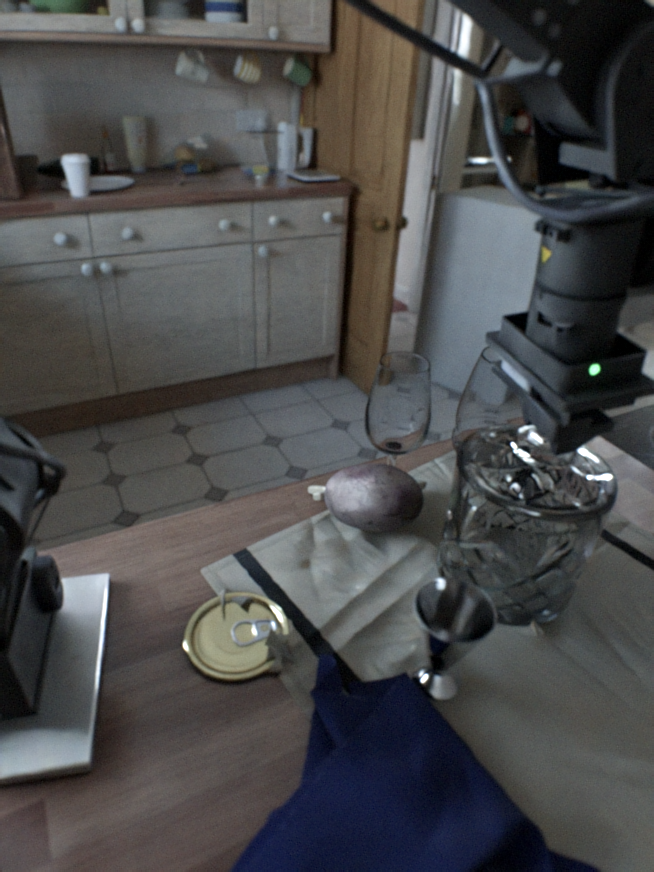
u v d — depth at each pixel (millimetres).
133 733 372
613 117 267
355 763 344
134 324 2150
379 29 1955
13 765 339
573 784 352
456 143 3029
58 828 320
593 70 268
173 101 2312
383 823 312
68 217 1853
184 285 2162
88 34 1815
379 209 2203
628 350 365
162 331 2216
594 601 482
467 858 292
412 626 454
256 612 459
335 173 2439
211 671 409
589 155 312
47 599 402
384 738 364
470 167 3506
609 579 504
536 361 367
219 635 440
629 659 433
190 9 2159
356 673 417
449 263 2452
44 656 397
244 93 2420
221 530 542
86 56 2096
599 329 344
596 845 322
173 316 2206
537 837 314
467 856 293
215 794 342
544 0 245
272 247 2238
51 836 317
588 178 353
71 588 460
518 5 243
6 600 354
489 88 301
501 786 343
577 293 333
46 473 369
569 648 440
